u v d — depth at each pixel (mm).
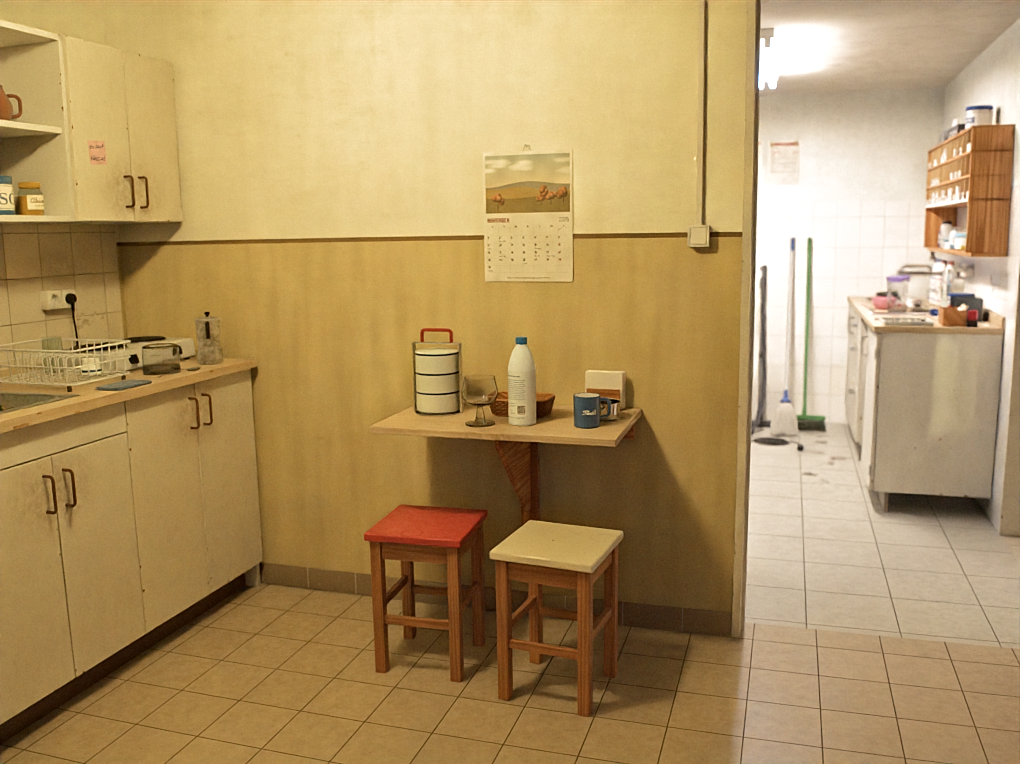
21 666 2297
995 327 3930
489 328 3010
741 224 2715
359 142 3044
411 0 2912
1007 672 2628
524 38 2822
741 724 2393
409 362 3117
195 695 2587
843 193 5871
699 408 2841
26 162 2795
